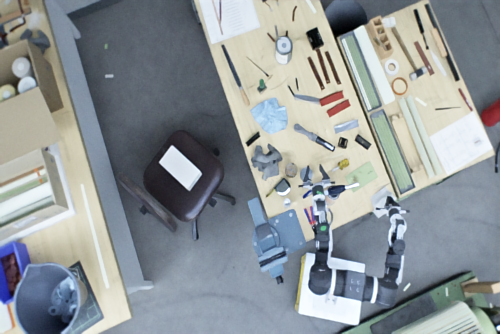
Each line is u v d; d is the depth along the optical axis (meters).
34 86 2.409
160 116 3.489
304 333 3.227
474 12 3.645
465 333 2.482
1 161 2.368
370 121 2.656
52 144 2.397
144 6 3.640
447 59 2.718
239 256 3.315
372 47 2.707
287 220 2.495
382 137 2.632
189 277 3.288
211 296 3.267
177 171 2.835
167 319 3.239
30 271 2.201
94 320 2.410
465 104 2.676
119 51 3.575
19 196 2.451
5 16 2.516
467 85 3.542
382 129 2.640
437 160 2.555
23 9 2.524
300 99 2.600
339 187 2.297
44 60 2.552
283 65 2.657
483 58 3.580
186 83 3.534
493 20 3.635
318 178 2.547
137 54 3.572
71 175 2.543
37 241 2.481
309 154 2.569
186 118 3.487
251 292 3.273
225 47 2.667
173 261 3.307
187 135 2.954
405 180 2.592
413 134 2.620
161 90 3.524
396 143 2.625
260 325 3.235
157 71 3.549
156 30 3.606
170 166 2.840
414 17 2.766
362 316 3.249
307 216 2.497
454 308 2.612
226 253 3.318
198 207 2.875
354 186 2.299
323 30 2.695
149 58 3.567
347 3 3.247
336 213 2.514
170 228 2.576
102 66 3.554
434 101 2.678
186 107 3.502
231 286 3.279
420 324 2.595
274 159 2.499
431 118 2.660
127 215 3.361
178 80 3.538
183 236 3.337
